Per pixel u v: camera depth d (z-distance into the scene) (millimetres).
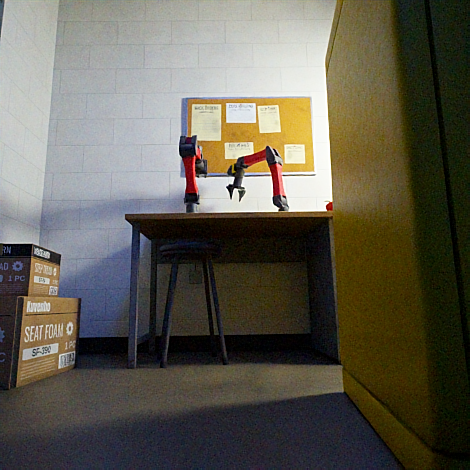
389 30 696
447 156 610
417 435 623
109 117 2765
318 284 2213
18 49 2356
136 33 2905
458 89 627
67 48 2875
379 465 704
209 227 2180
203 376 1605
